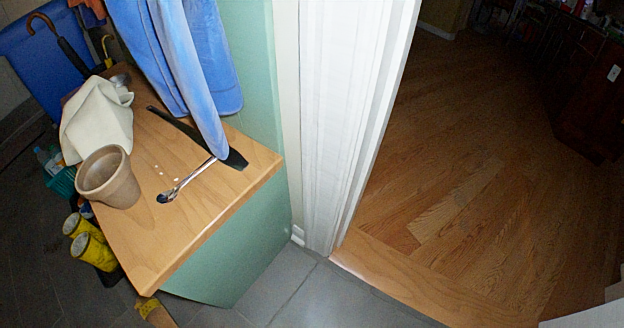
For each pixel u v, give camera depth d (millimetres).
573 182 971
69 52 624
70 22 673
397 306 635
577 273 596
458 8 2191
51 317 423
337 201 454
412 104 1407
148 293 270
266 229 572
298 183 534
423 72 1745
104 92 425
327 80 277
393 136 1190
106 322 497
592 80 857
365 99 272
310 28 234
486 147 1160
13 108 1059
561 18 1320
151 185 393
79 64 692
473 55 2203
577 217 801
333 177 407
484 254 739
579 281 567
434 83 1628
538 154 1136
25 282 466
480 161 1083
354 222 853
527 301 577
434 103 1433
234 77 327
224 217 373
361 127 311
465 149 1142
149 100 593
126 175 311
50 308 446
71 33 706
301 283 693
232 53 347
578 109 1025
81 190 261
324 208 507
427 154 1108
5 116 998
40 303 439
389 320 605
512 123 1344
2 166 862
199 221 351
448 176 1012
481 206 893
